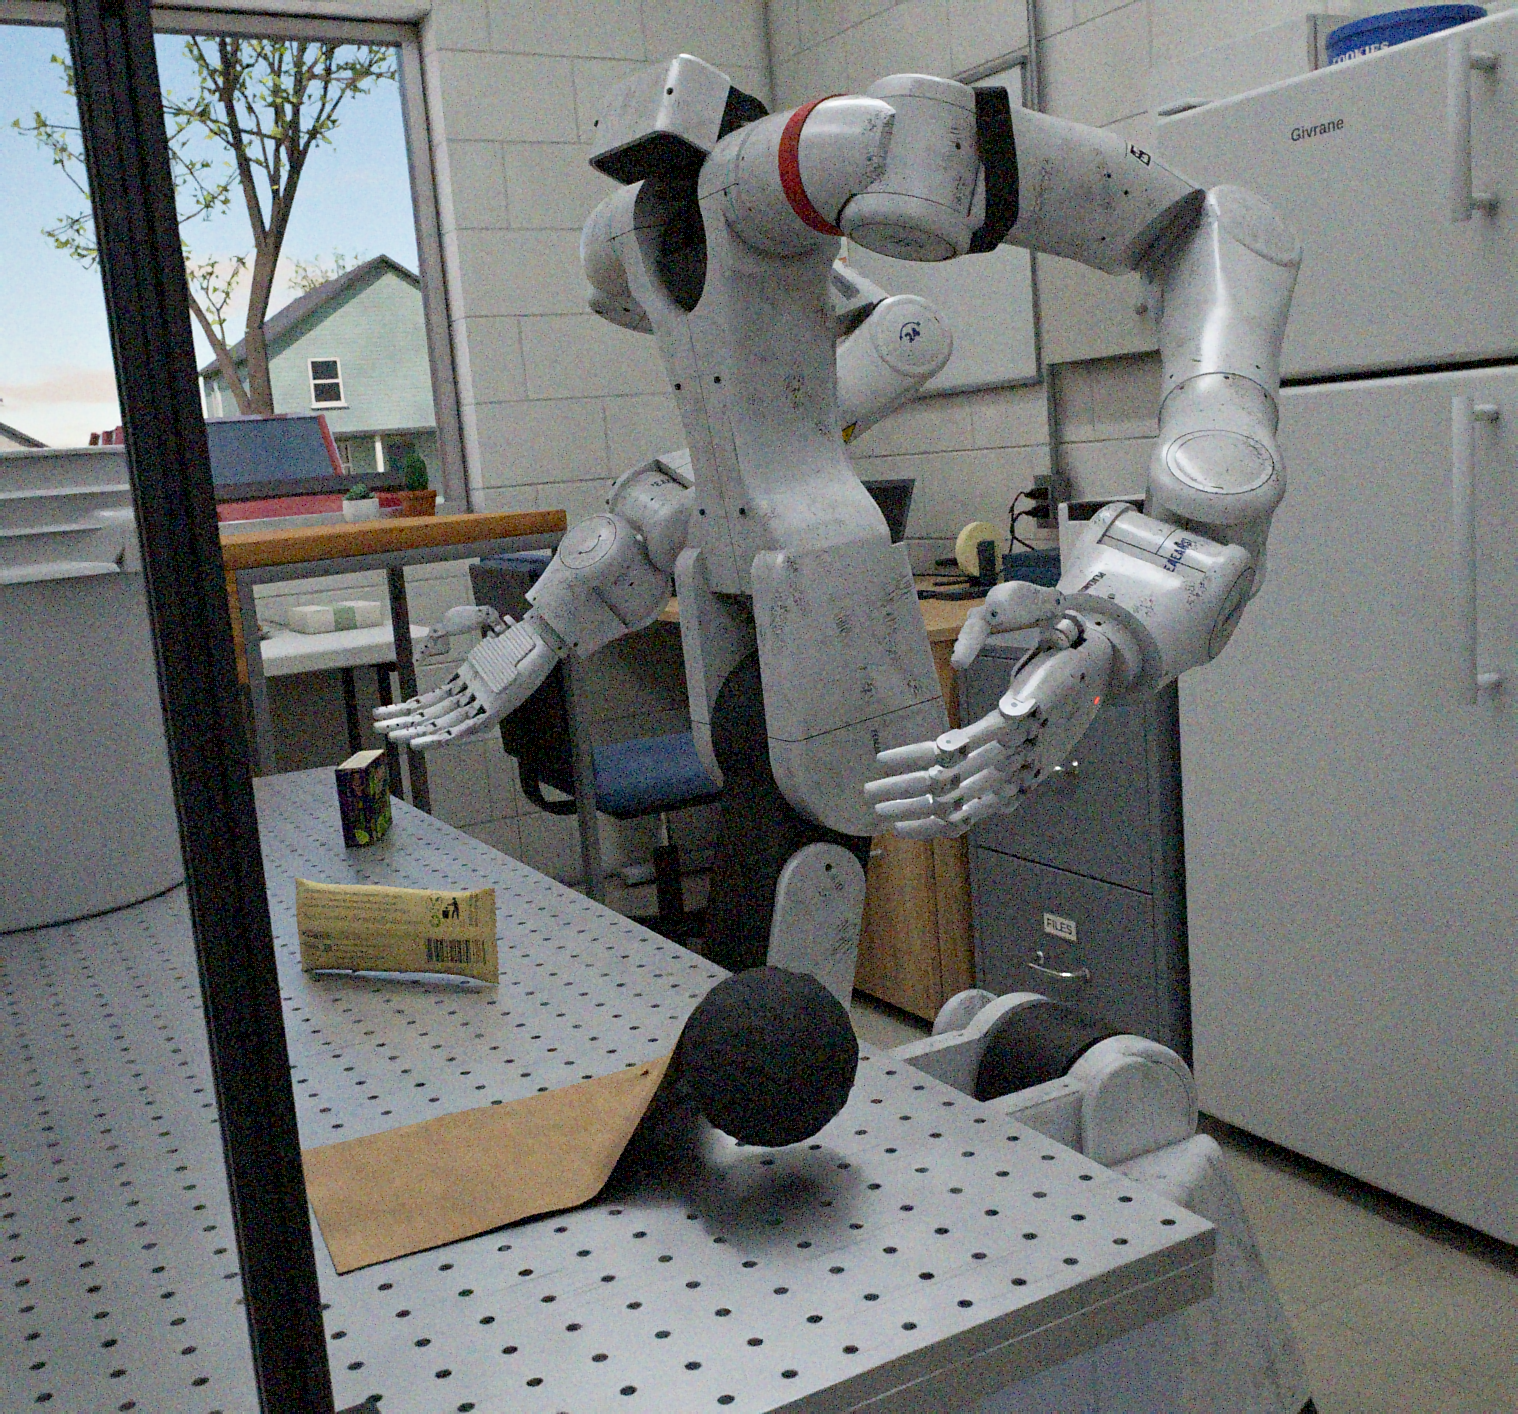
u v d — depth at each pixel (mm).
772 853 1324
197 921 462
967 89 1077
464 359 3790
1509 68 1669
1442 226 1764
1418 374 1828
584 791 2553
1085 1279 601
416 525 2300
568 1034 906
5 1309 643
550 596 1431
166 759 1310
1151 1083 1454
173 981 1067
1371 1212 2070
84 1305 642
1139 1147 1455
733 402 1267
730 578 1350
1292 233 1189
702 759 1436
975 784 861
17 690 1199
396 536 2276
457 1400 554
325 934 1046
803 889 1326
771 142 1130
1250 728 2120
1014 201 1101
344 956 1043
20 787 1210
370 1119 807
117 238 430
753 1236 654
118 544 1236
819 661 1273
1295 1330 1817
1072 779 2454
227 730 457
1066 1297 596
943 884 2758
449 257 3778
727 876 1386
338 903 1040
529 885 1242
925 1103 772
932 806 852
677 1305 605
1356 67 1830
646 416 4010
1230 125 2001
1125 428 3160
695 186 1254
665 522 1421
